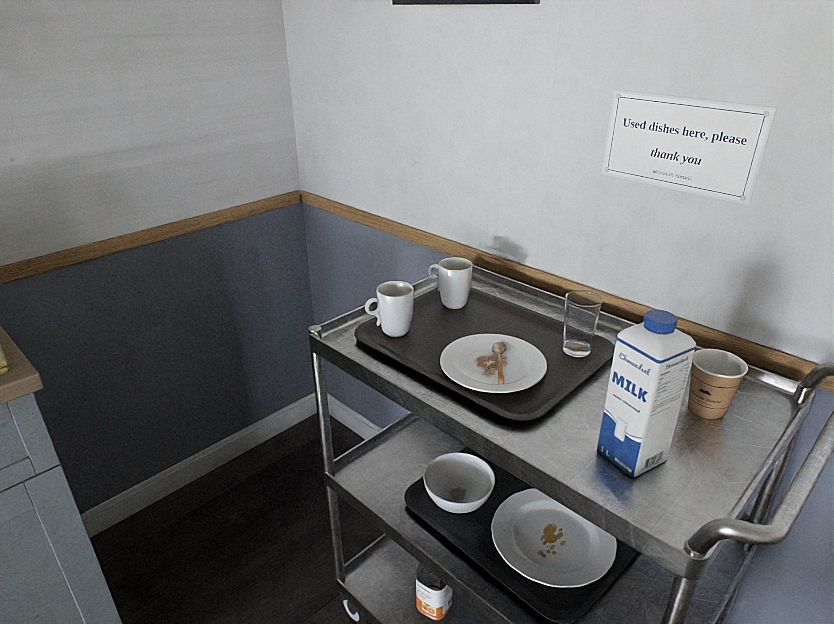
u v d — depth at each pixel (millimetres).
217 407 2003
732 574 1098
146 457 1869
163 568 1710
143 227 1622
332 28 1582
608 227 1209
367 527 1837
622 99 1095
